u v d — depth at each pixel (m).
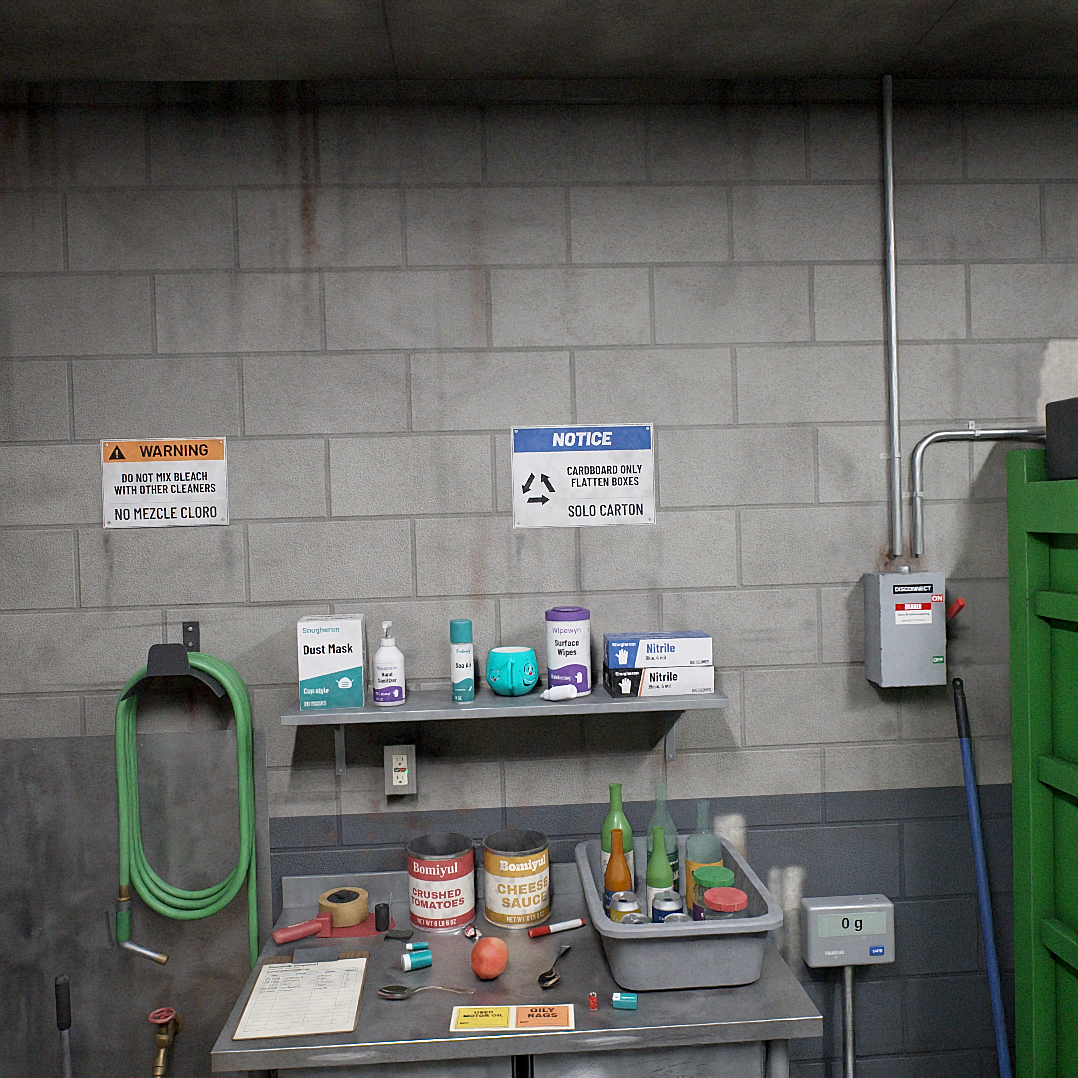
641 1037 1.677
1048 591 2.162
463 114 2.249
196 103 2.213
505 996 1.800
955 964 2.353
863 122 2.303
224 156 2.219
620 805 2.146
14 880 2.219
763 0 1.932
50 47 2.035
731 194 2.288
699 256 2.286
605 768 2.295
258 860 2.250
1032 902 2.216
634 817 2.301
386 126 2.239
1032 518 2.171
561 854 2.293
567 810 2.292
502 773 2.281
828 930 2.232
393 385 2.251
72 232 2.203
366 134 2.237
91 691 2.224
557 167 2.263
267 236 2.228
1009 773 2.352
